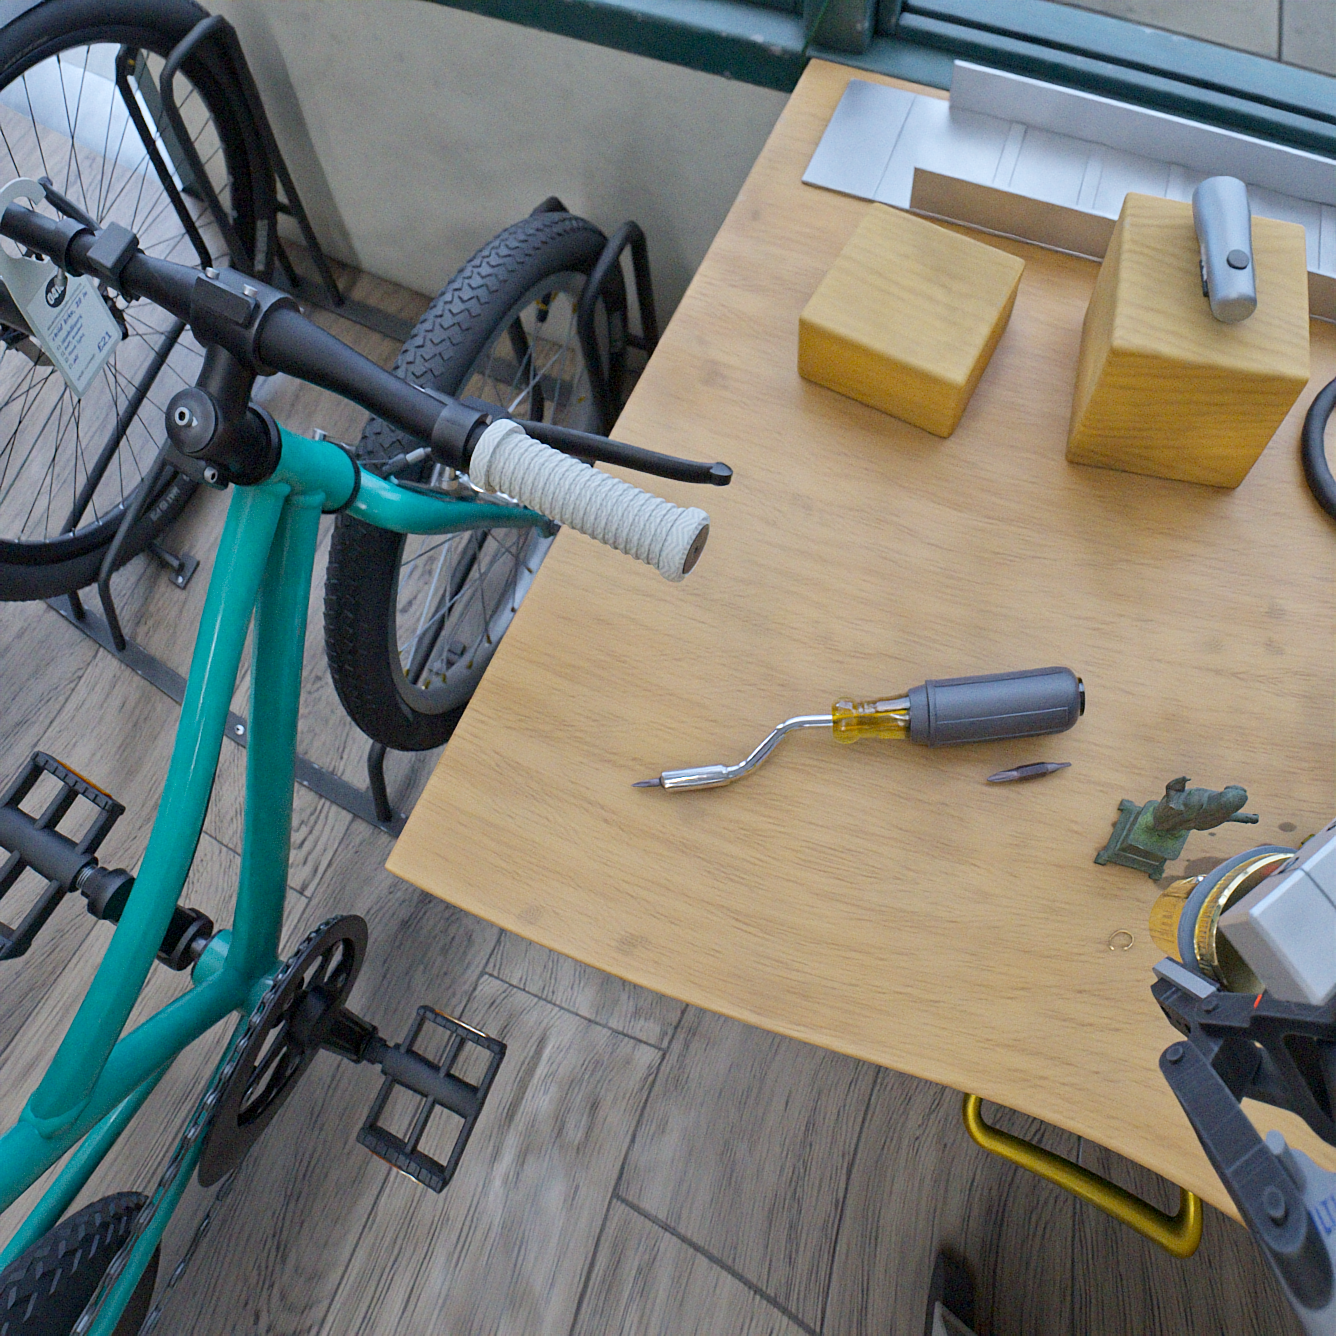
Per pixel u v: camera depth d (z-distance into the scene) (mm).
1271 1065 223
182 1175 526
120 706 925
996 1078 369
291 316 504
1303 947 166
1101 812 473
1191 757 491
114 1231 516
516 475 459
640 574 574
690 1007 772
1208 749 494
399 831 879
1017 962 412
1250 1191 183
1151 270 578
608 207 1106
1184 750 495
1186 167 792
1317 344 685
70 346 594
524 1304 628
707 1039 749
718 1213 656
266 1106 565
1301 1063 212
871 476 622
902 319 628
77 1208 665
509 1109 697
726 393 660
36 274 555
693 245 1099
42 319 564
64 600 999
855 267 654
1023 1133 692
